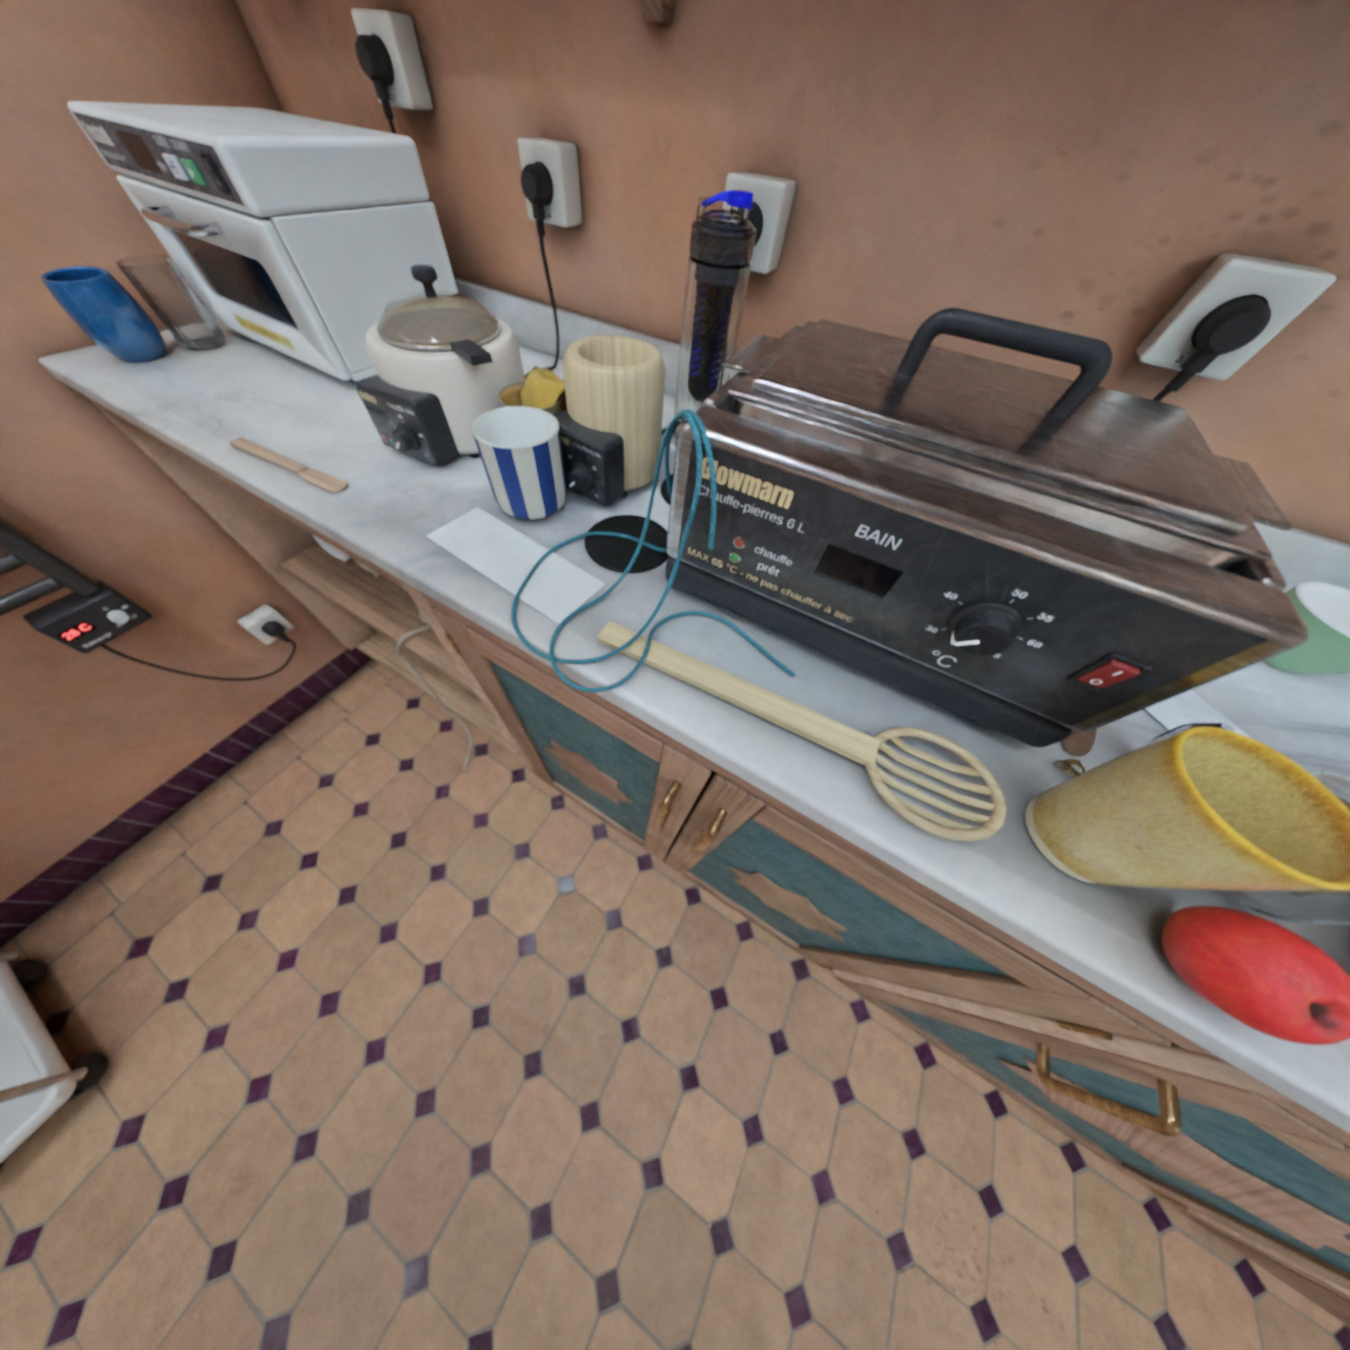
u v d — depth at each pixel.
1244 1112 0.298
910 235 0.423
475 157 0.581
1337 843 0.194
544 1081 0.805
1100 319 0.397
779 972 0.933
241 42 0.620
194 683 0.945
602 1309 0.660
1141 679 0.237
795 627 0.346
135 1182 0.701
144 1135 0.731
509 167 0.568
